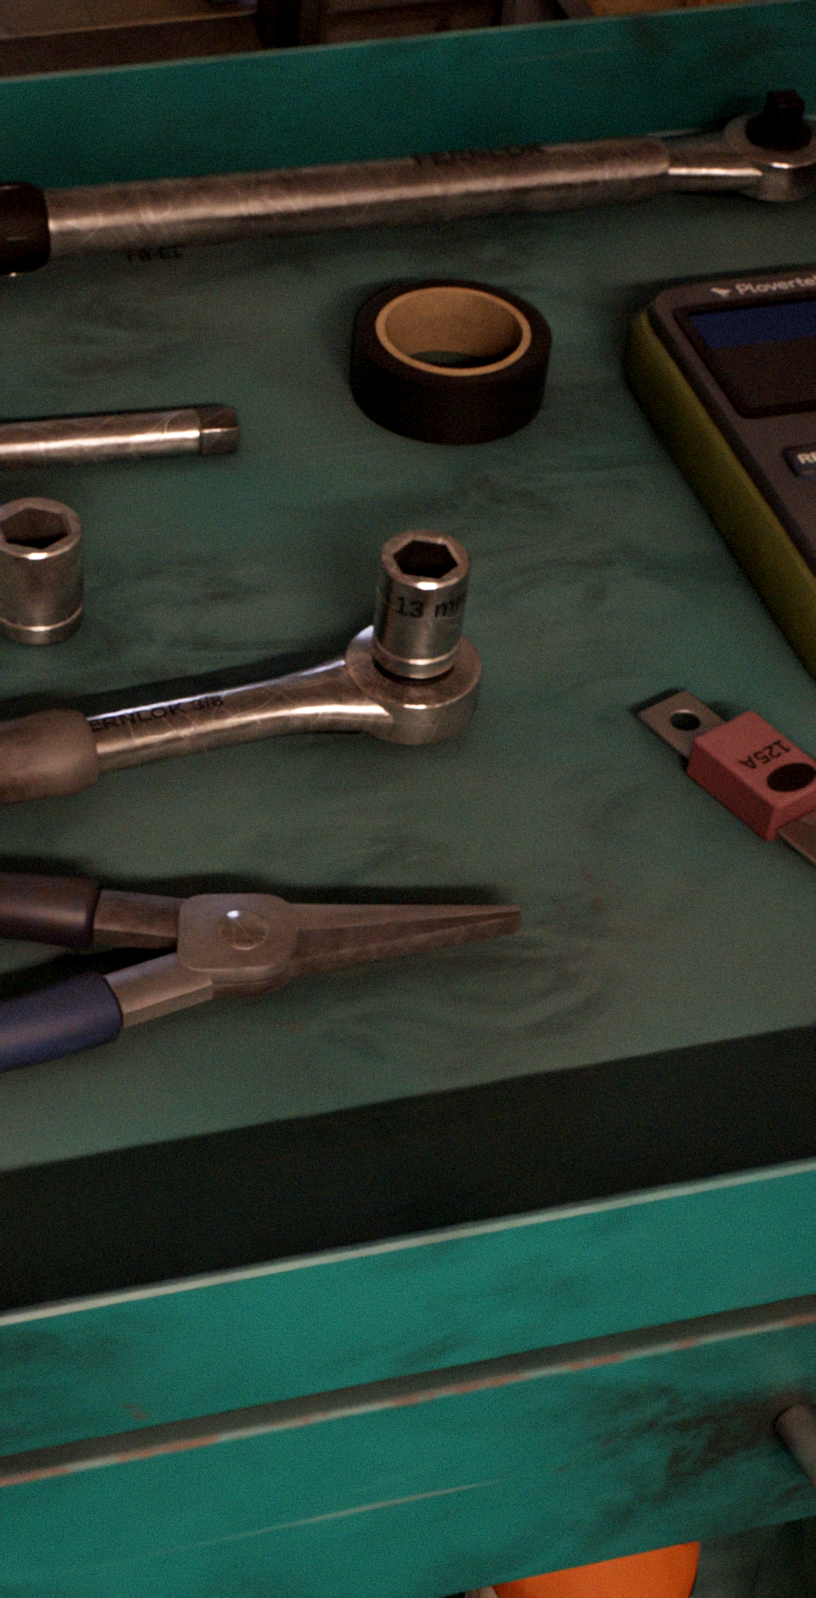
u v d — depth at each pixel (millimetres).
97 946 556
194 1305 450
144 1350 457
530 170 744
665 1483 539
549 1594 713
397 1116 526
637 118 790
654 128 794
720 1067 537
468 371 674
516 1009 547
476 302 701
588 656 626
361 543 655
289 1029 541
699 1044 541
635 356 692
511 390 675
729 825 587
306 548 653
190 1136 521
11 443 661
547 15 2389
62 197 719
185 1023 542
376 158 742
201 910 548
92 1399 465
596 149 749
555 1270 471
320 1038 540
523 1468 518
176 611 634
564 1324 486
